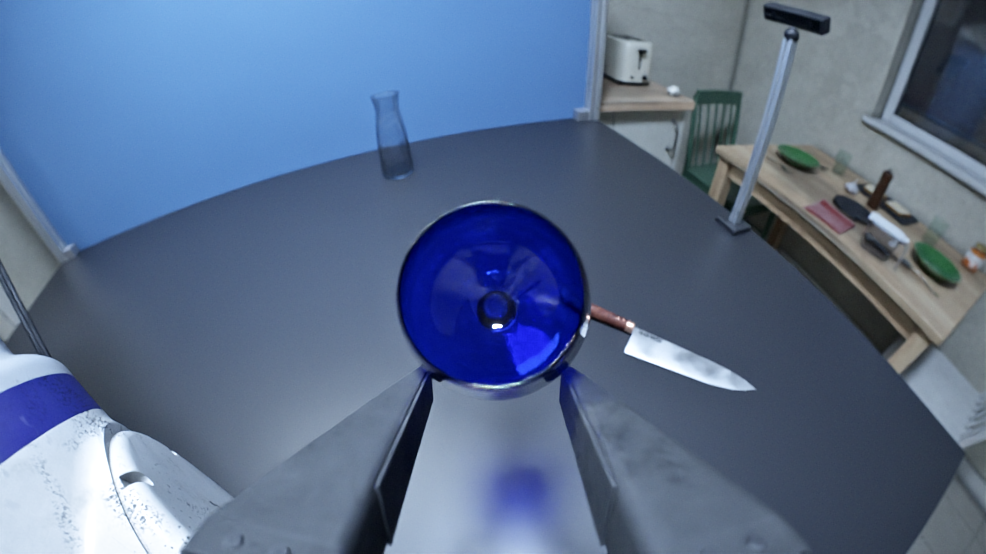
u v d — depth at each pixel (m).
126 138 0.664
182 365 0.472
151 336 0.514
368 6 0.741
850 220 0.968
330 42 0.767
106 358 0.469
